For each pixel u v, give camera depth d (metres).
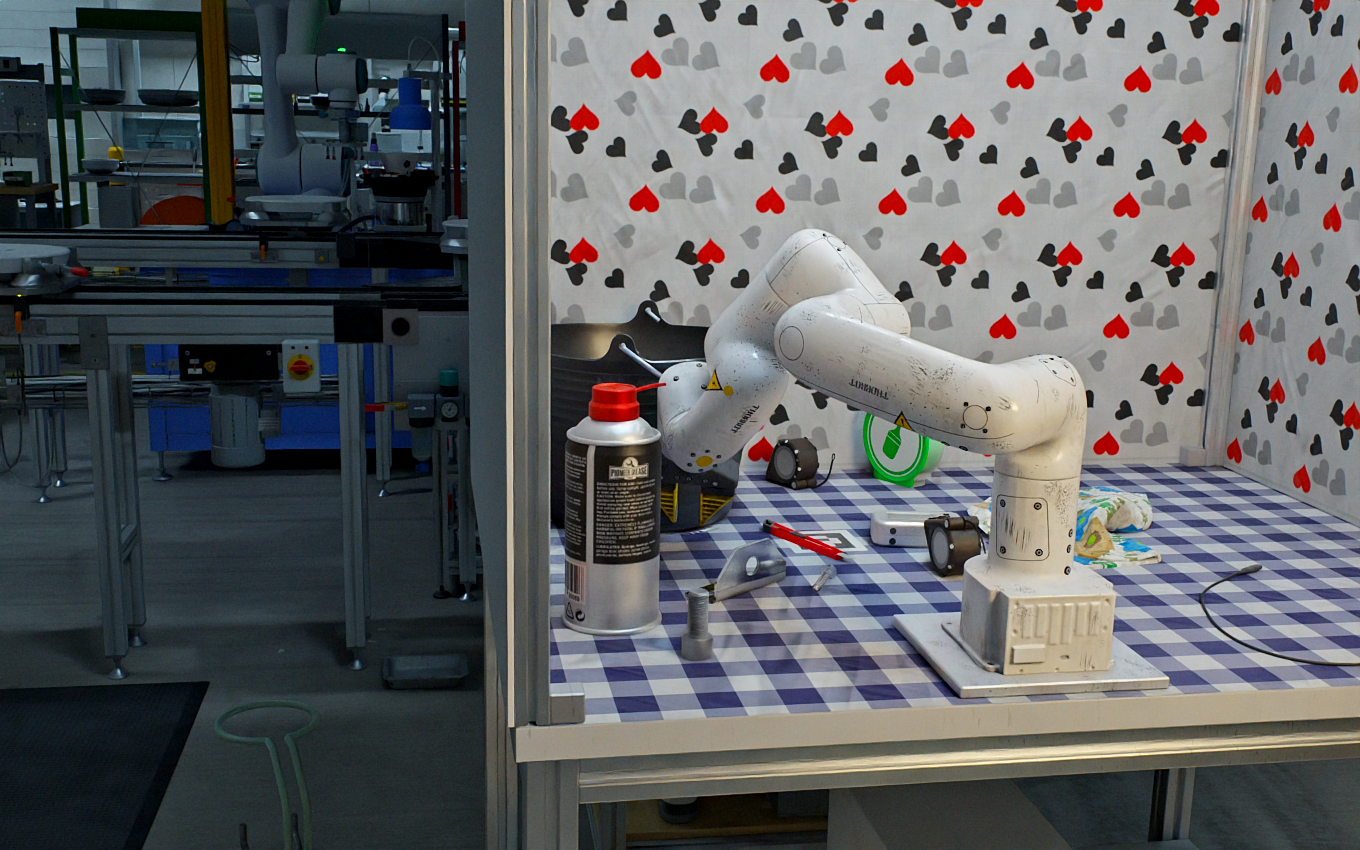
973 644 1.415
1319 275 2.039
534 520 1.228
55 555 4.538
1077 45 2.133
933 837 1.811
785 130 2.085
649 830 2.466
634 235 2.079
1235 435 2.256
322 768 3.122
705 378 1.626
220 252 5.036
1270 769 3.228
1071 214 2.188
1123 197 2.197
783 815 2.510
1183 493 2.115
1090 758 1.377
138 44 11.561
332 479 5.540
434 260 5.157
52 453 3.728
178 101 8.296
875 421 2.145
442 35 8.361
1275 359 2.147
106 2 11.297
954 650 1.432
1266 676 1.417
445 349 3.524
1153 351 2.260
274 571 4.431
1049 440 1.375
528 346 1.195
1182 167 2.203
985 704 1.334
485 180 1.477
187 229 5.621
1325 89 2.019
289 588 4.279
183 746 3.209
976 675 1.368
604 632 1.480
